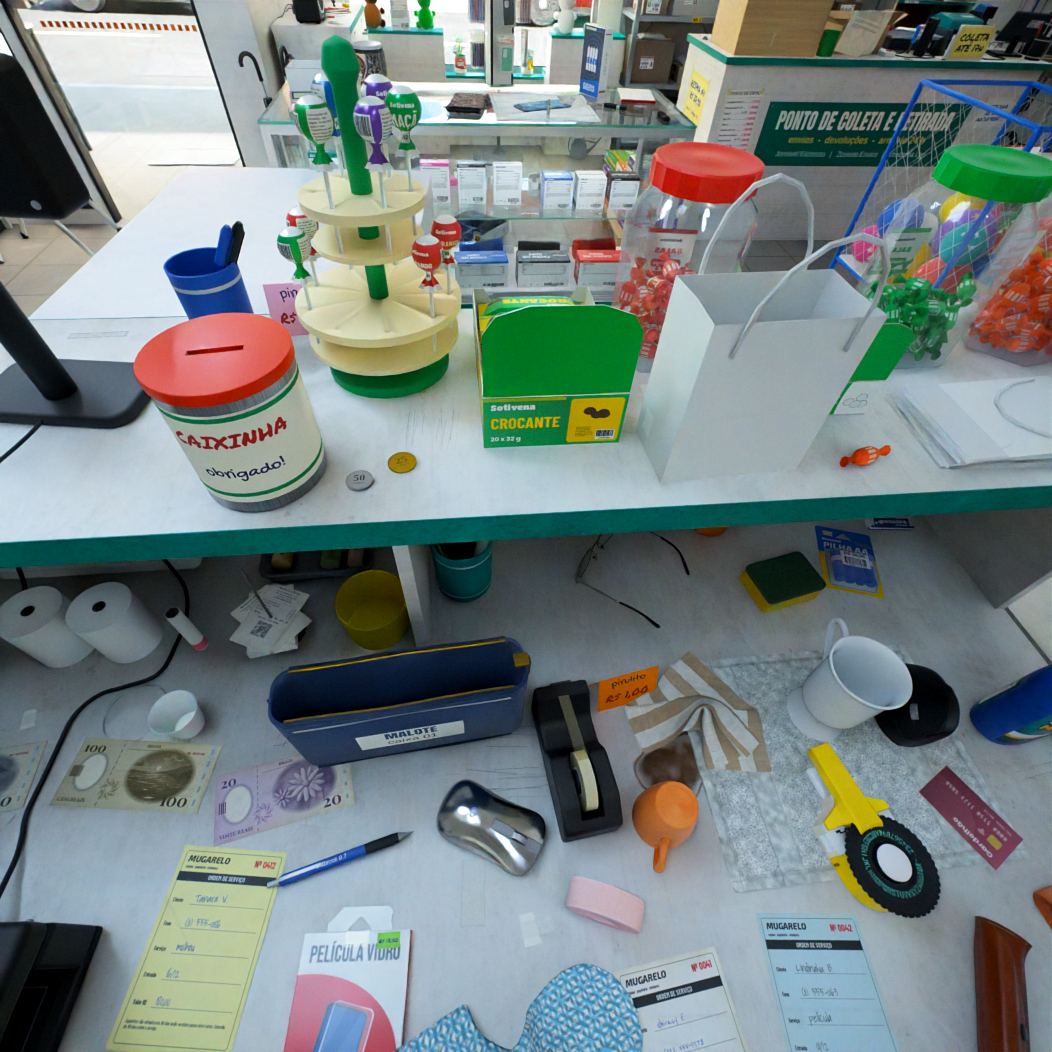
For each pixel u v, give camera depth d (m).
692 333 0.380
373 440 0.486
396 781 0.581
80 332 0.585
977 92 2.909
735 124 2.910
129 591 0.630
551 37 3.819
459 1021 0.445
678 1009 0.467
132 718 0.614
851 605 0.744
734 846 0.546
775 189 3.191
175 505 0.430
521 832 0.535
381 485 0.451
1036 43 2.812
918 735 0.581
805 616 0.730
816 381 0.400
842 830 0.532
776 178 0.360
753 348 0.367
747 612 0.732
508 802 0.556
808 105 2.872
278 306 0.574
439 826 0.542
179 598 0.717
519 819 0.542
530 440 0.483
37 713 0.614
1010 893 0.531
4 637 0.587
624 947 0.494
